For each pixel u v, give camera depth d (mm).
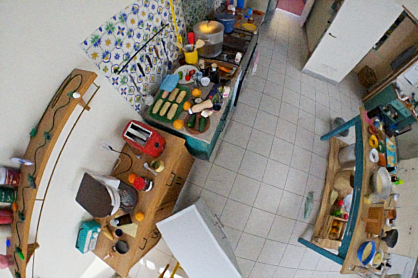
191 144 1256
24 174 264
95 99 612
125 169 929
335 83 2227
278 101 2139
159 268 1355
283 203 1621
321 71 2132
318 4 2153
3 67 137
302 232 1460
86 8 324
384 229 619
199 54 1243
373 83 2069
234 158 1848
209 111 982
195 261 820
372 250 528
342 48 1513
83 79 387
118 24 518
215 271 788
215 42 1074
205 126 999
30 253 236
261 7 2610
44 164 293
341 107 2110
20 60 189
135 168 932
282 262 1335
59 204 500
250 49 1338
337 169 1535
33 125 319
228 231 1535
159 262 1387
